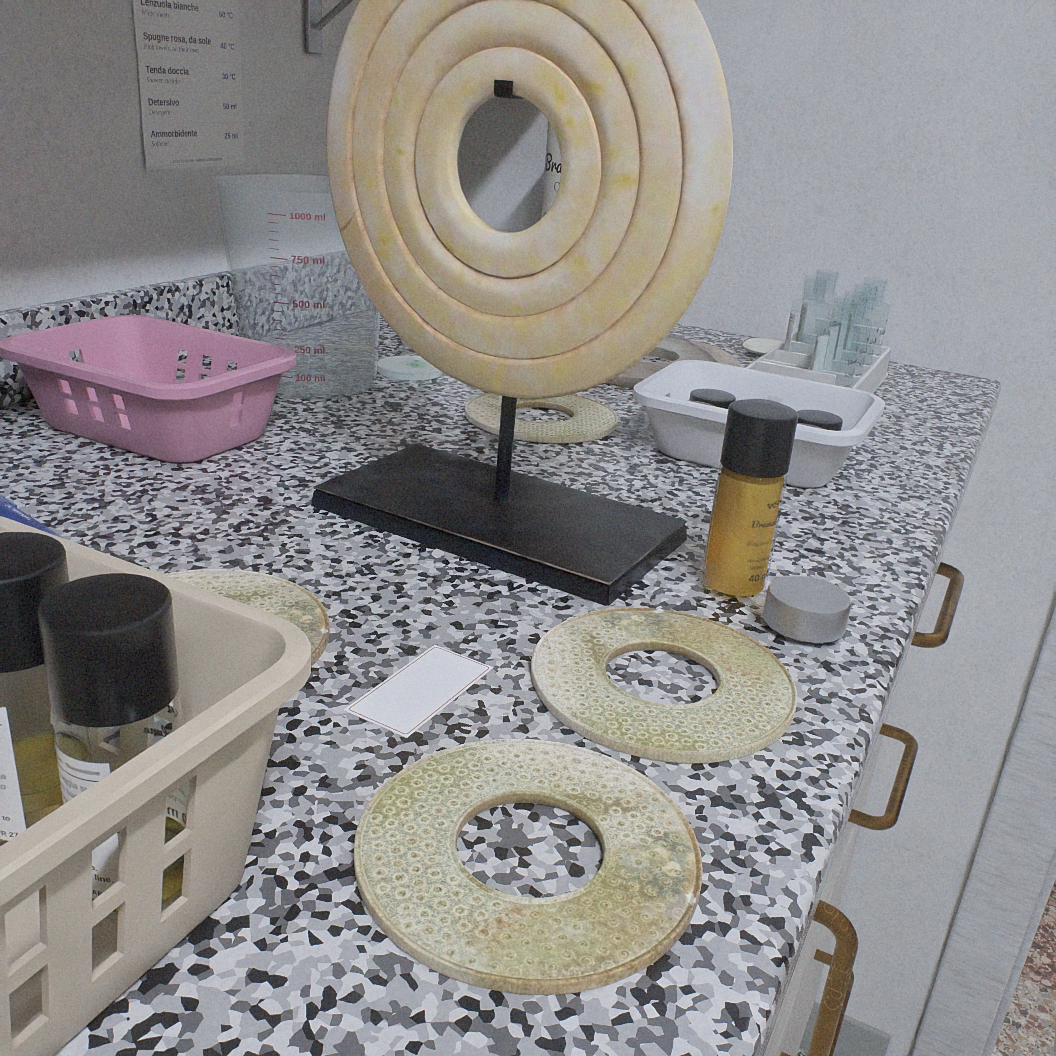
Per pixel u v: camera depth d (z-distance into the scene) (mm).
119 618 251
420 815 331
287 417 696
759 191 987
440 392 775
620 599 488
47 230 689
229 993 269
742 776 369
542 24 445
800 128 951
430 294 522
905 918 1182
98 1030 256
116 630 246
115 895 242
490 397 754
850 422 694
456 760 358
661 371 704
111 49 698
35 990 262
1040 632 1002
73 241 709
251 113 828
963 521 1001
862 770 392
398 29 484
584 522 539
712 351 918
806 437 609
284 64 847
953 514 631
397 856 313
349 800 342
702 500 611
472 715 392
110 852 271
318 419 697
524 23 449
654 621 461
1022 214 890
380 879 304
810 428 609
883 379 894
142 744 321
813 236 978
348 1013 266
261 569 489
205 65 772
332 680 407
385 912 293
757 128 969
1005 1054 1326
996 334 932
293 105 869
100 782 222
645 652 444
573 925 292
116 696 253
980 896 1115
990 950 1132
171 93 750
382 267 535
